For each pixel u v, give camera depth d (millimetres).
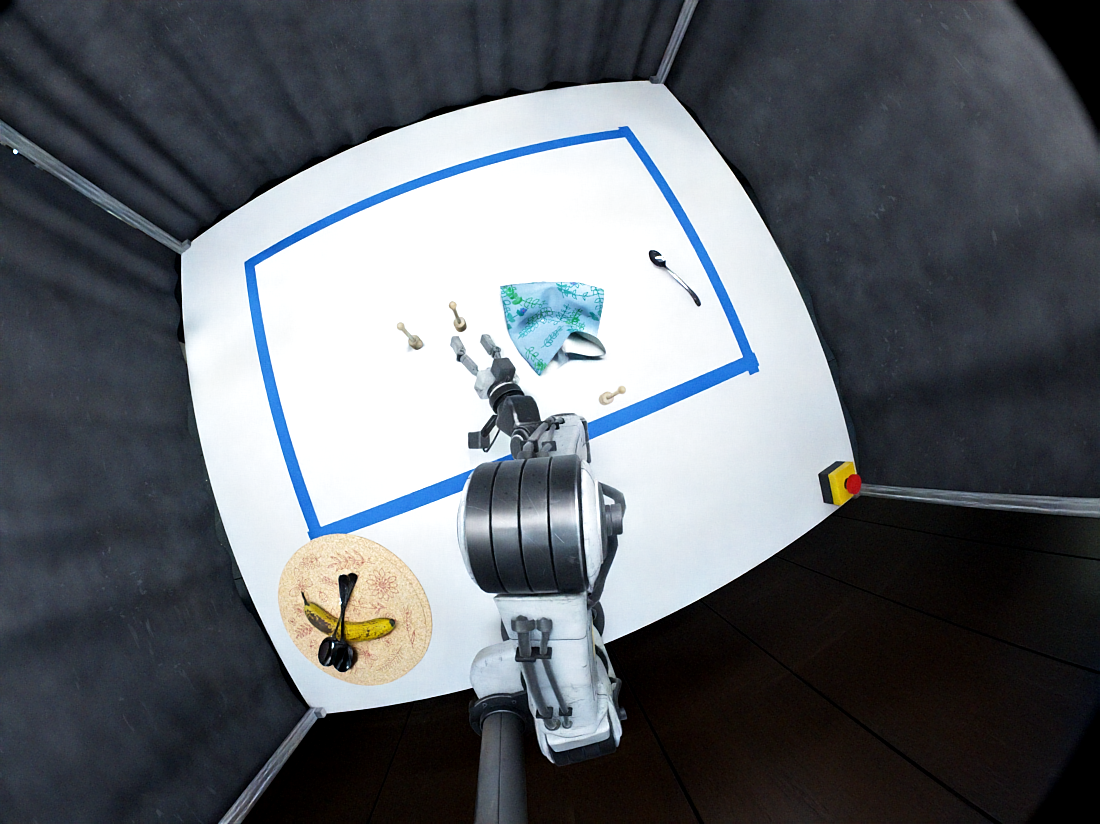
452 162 646
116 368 419
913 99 174
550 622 175
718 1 352
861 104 272
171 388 569
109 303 416
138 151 345
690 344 625
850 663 578
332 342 623
